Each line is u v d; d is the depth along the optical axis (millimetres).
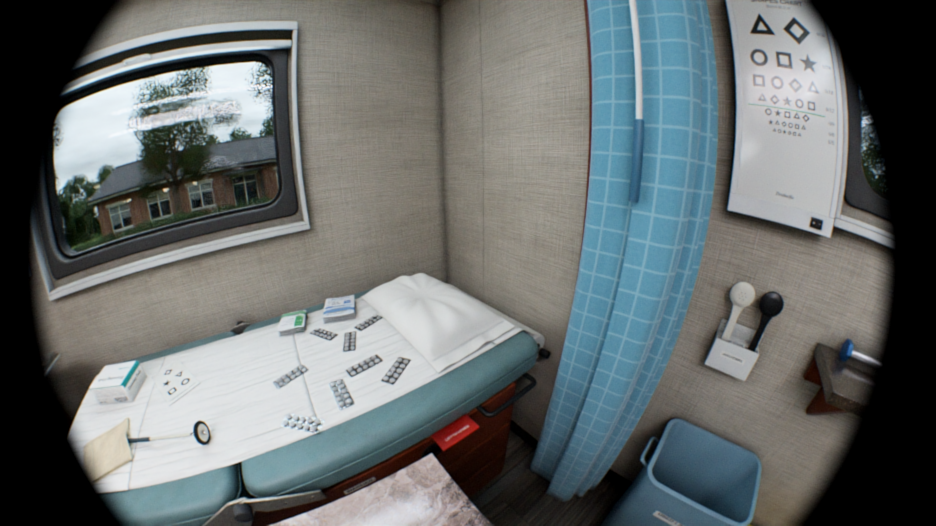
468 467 695
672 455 606
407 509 230
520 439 1152
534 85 697
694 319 570
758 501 346
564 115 655
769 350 400
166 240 554
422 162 1087
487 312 756
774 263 382
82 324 351
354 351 652
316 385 528
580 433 598
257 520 312
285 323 708
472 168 1009
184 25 386
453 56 922
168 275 580
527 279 920
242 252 739
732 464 438
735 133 379
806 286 317
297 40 643
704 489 498
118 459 185
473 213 1069
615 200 466
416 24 870
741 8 242
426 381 561
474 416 619
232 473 297
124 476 167
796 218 300
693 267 427
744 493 333
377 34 798
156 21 312
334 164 869
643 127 351
